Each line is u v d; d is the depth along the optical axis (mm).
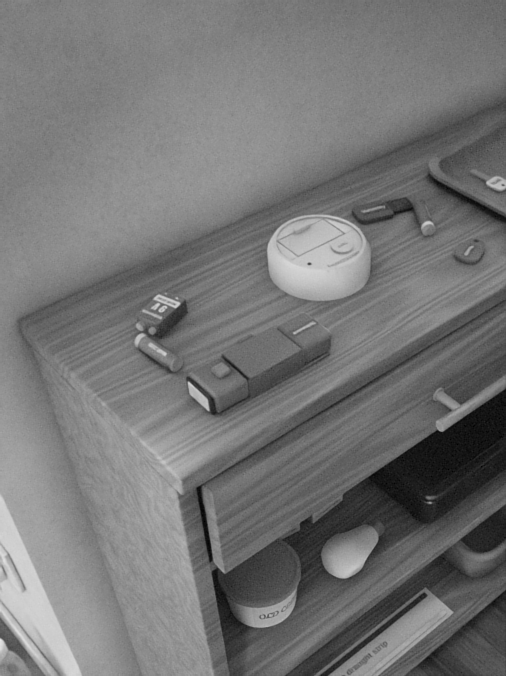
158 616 1024
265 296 858
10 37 665
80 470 935
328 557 1155
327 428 798
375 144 1017
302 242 867
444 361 878
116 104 759
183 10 751
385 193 985
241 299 853
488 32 1041
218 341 813
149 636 1124
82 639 1185
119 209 824
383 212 950
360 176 1004
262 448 767
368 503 1273
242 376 749
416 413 901
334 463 844
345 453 847
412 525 1253
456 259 915
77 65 714
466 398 962
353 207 953
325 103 926
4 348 825
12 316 811
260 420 753
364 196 979
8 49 669
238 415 755
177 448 727
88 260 833
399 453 927
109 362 786
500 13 1036
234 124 859
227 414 755
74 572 1090
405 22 938
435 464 1228
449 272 901
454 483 1209
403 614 1509
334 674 1431
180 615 941
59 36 690
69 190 776
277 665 1100
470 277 898
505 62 1096
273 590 1087
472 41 1030
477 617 1660
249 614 1104
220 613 1142
